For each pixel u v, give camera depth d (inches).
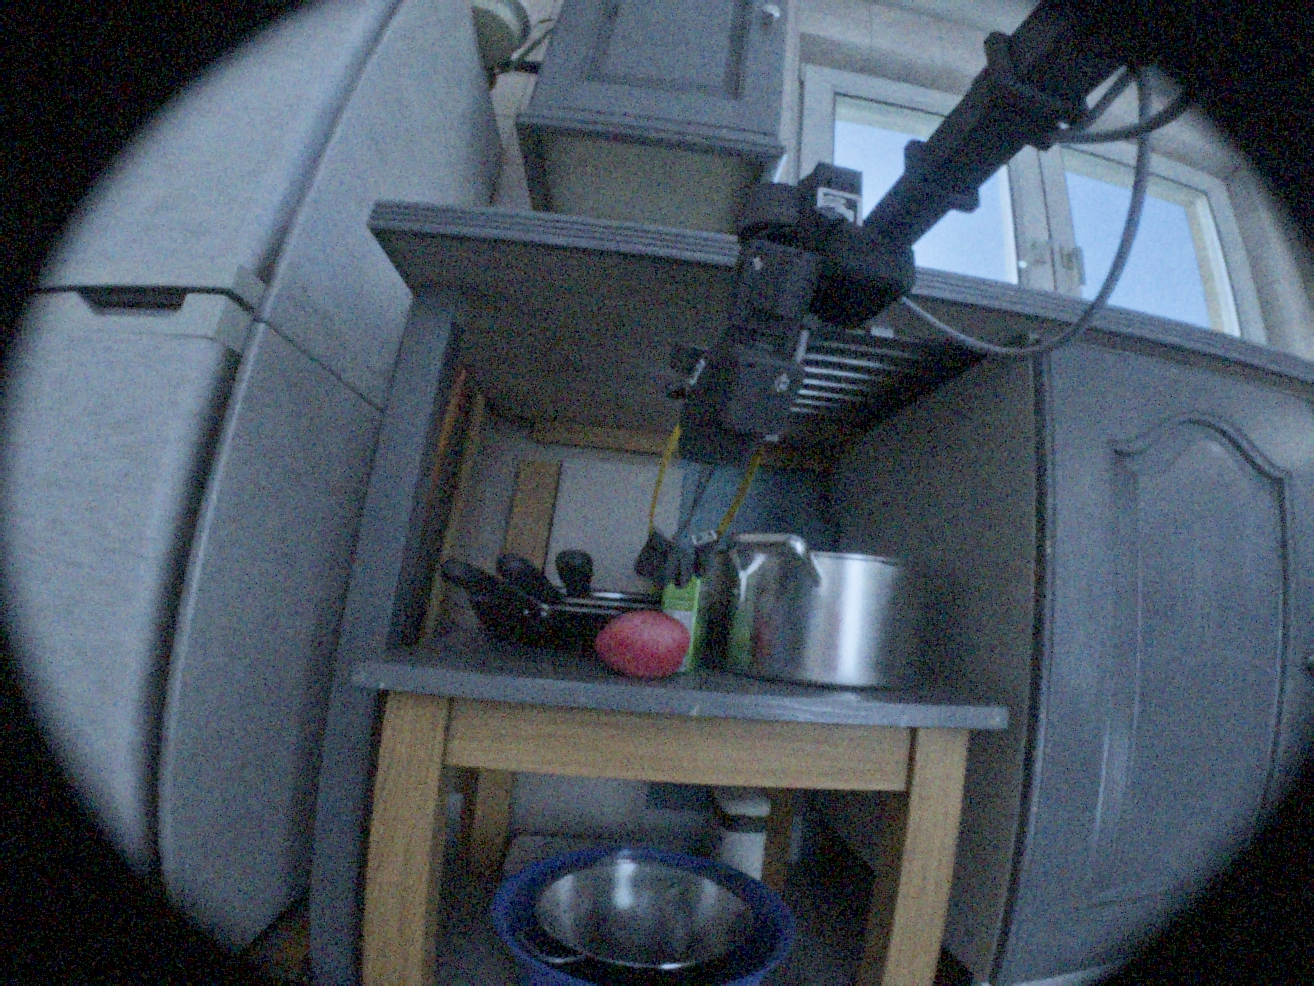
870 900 34.27
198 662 18.65
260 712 22.75
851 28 54.64
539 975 19.69
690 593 22.45
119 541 16.06
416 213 19.76
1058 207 56.46
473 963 24.54
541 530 41.67
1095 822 19.01
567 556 18.91
